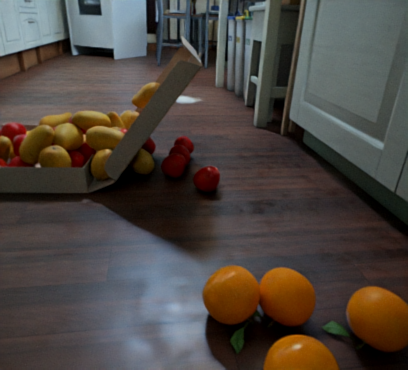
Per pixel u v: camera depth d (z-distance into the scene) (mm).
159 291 548
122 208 780
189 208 791
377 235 718
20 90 1912
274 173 992
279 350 375
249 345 463
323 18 978
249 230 717
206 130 1352
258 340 471
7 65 2297
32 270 582
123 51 3533
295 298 456
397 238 710
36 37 2747
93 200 809
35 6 2745
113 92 1955
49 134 816
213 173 839
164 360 438
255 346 462
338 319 509
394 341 422
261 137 1296
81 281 562
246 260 627
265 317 508
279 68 1750
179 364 434
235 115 1582
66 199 809
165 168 918
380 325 424
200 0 4621
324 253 655
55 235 676
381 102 745
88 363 431
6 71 2278
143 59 3523
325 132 985
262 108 1386
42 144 822
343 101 890
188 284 565
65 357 437
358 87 825
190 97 1907
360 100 819
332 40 934
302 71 1119
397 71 700
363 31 799
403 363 447
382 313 427
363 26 798
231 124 1443
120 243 660
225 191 877
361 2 803
